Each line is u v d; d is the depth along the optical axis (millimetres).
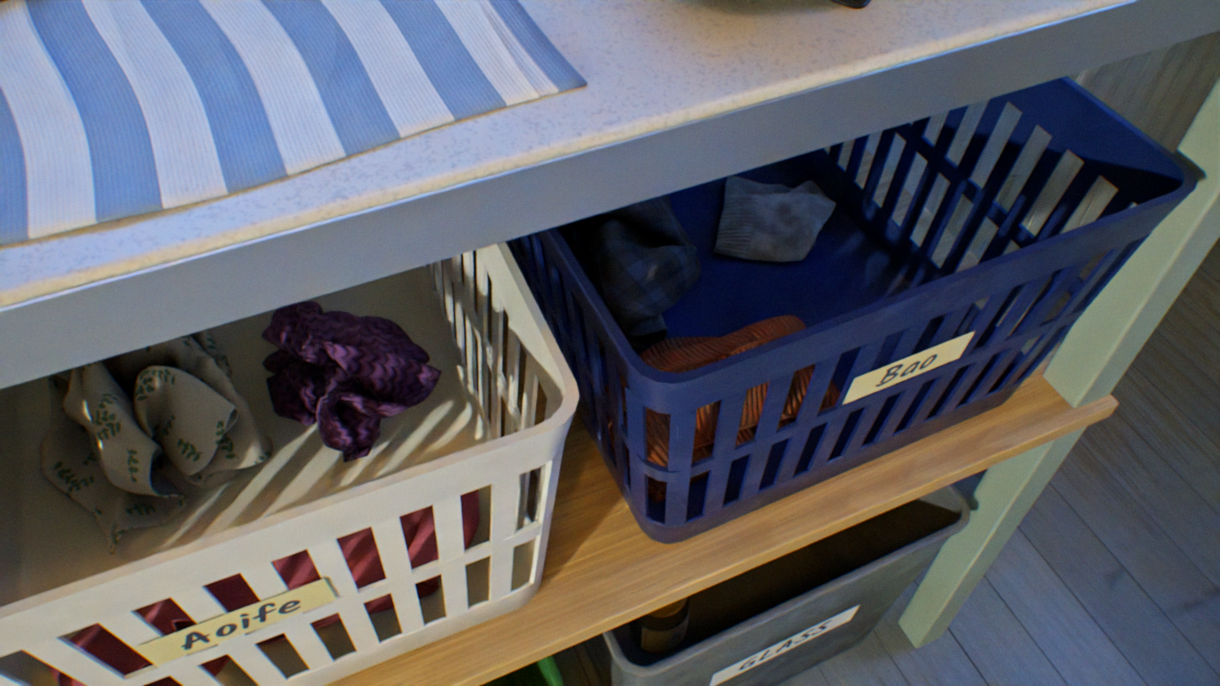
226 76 299
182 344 676
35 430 703
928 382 740
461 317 668
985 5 333
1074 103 615
